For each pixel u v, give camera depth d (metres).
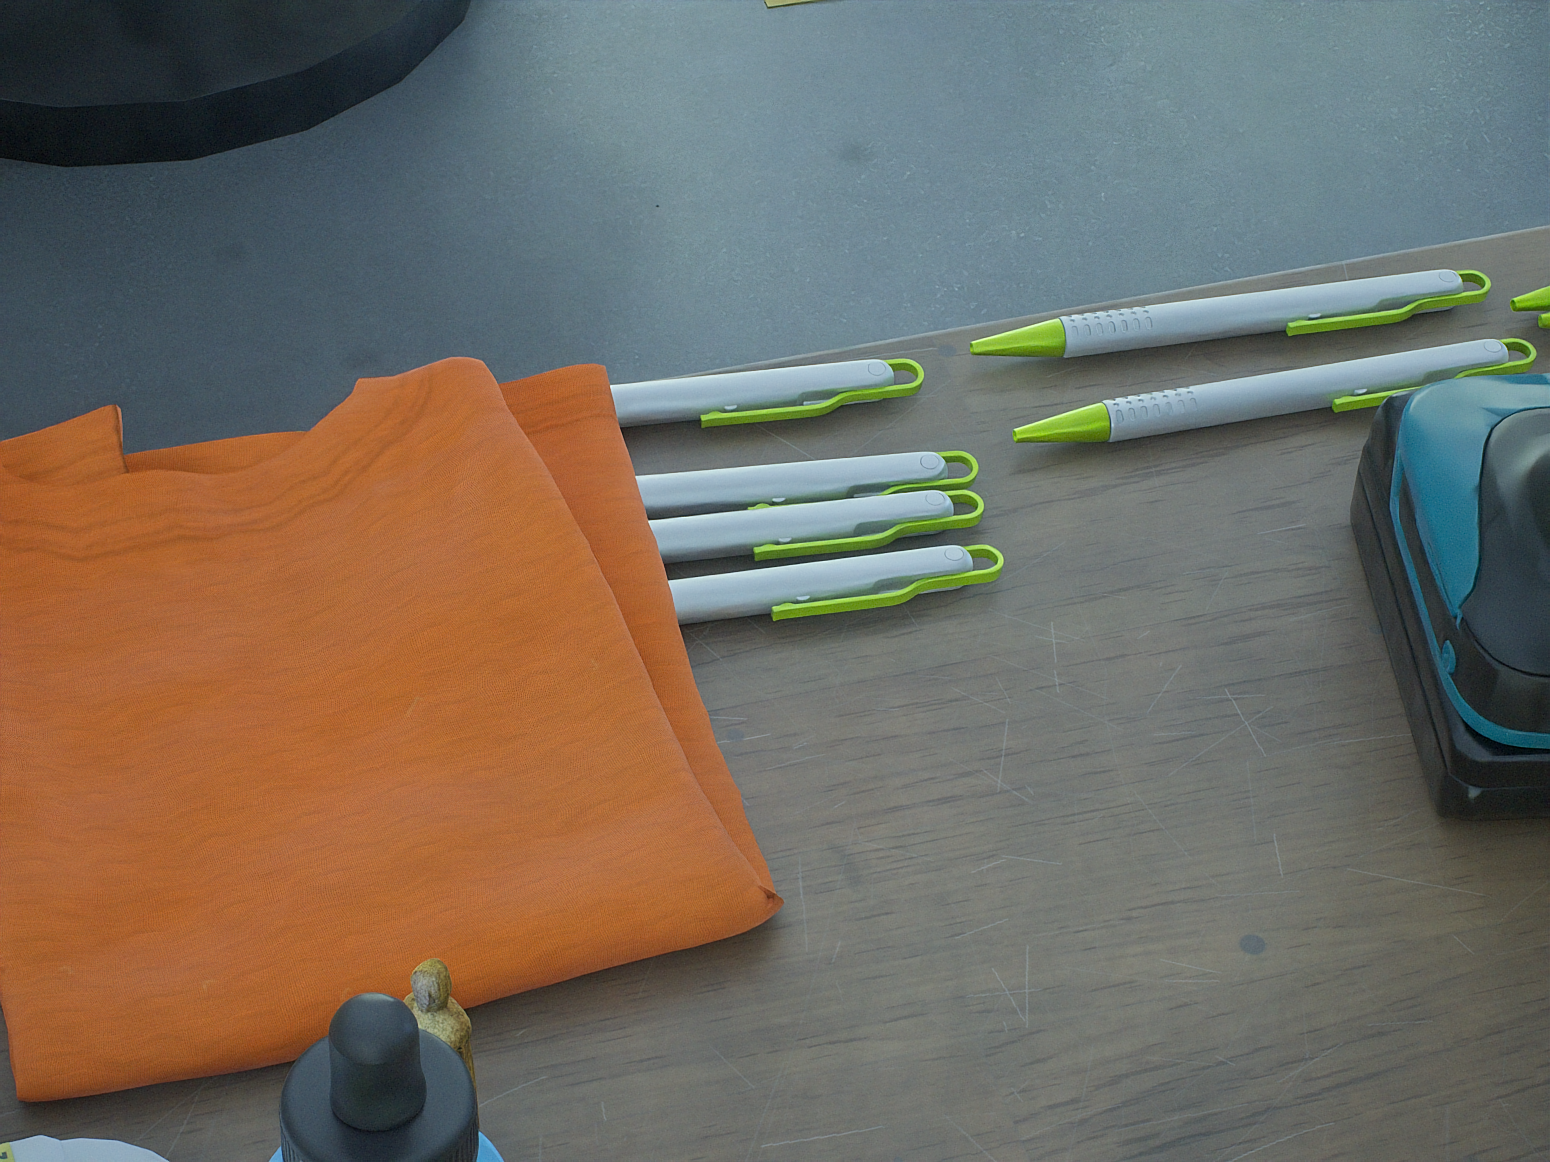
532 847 0.806
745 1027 0.787
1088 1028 0.791
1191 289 0.967
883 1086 0.777
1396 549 0.861
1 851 0.791
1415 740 0.850
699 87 2.541
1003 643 0.872
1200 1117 0.775
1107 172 2.491
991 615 0.878
